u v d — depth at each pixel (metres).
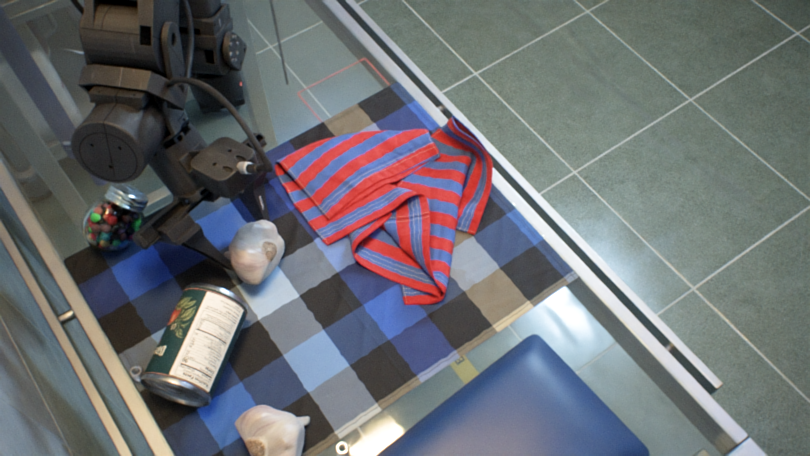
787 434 1.639
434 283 0.827
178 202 0.780
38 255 1.602
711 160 1.986
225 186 0.704
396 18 2.224
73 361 0.809
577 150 1.998
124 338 0.805
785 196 1.933
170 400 0.773
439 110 0.990
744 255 1.849
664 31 2.207
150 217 0.878
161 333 0.808
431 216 0.867
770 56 2.162
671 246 1.859
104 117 0.665
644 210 1.909
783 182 1.954
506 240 0.868
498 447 0.715
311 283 0.838
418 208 0.870
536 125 2.037
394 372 0.789
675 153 1.996
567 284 0.842
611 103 2.076
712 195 1.933
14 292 1.065
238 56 0.891
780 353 1.728
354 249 0.842
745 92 2.098
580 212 1.904
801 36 2.200
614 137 2.020
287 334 0.809
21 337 0.923
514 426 0.724
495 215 0.885
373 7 2.244
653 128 2.035
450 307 0.826
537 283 0.842
